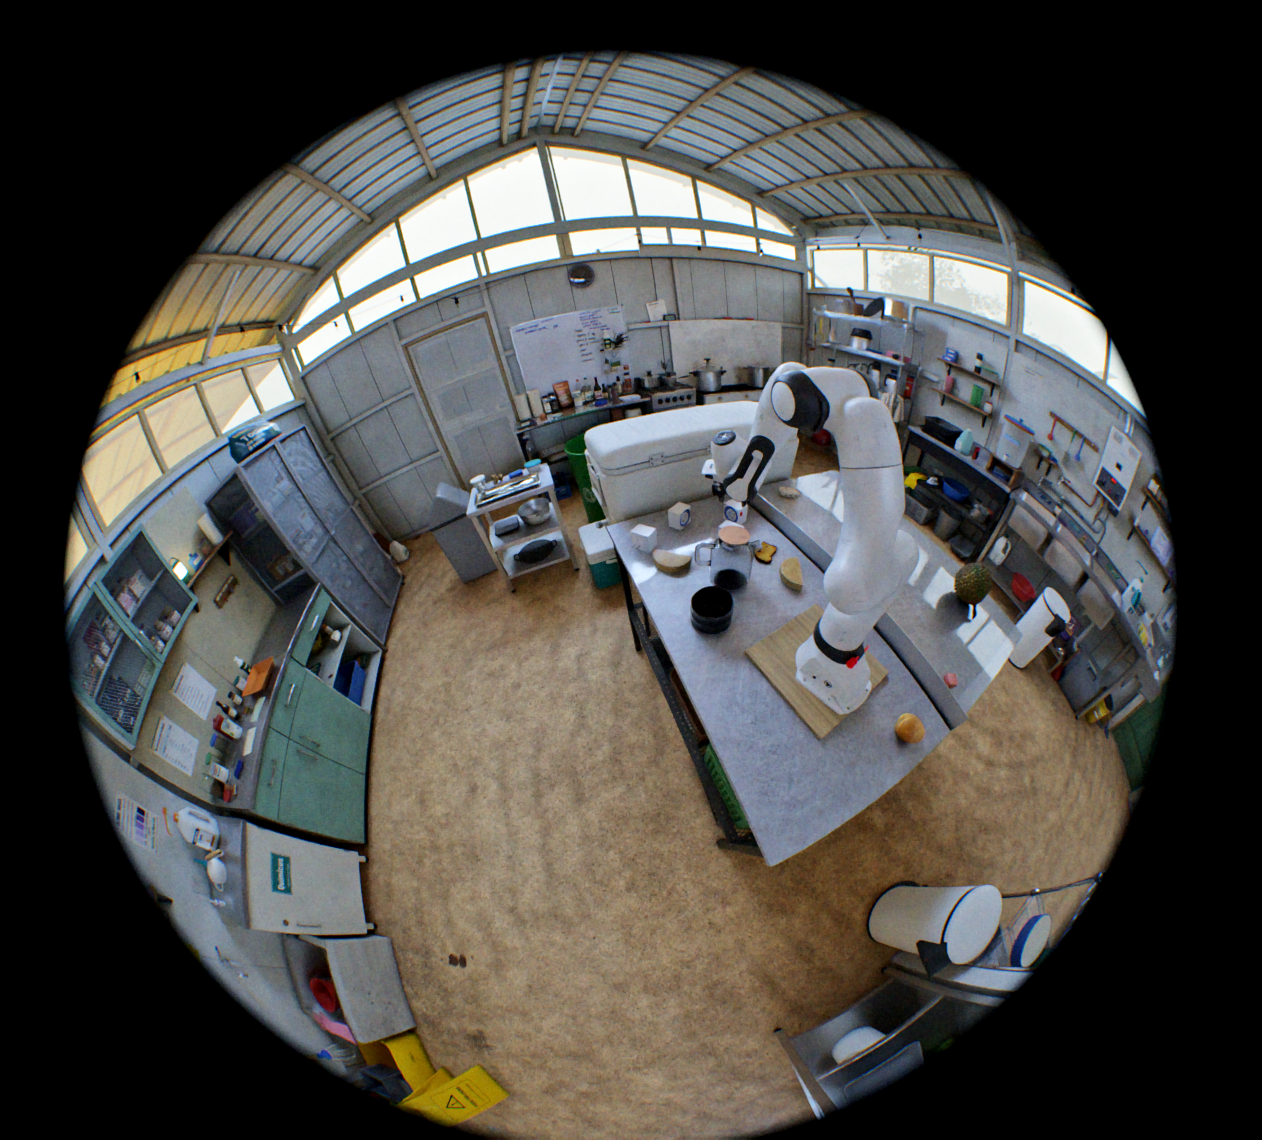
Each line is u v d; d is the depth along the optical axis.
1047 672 0.967
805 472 3.092
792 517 1.142
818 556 0.937
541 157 0.863
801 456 3.380
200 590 0.783
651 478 1.198
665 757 1.450
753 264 2.131
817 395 0.366
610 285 2.187
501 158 0.778
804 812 0.504
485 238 1.468
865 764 0.531
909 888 0.626
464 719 1.733
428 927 0.880
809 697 0.659
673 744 1.488
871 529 0.394
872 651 0.710
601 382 2.908
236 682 0.909
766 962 0.683
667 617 0.909
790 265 2.078
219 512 0.972
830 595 0.460
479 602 2.417
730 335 2.766
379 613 2.237
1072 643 0.852
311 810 0.892
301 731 1.065
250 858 0.409
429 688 1.918
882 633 0.735
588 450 1.350
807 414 0.392
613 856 1.156
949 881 0.595
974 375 1.167
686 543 1.118
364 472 2.716
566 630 2.090
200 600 0.777
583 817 1.298
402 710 1.818
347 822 1.082
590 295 2.228
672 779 1.370
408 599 2.623
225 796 0.528
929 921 0.360
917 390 1.899
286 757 0.895
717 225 1.715
